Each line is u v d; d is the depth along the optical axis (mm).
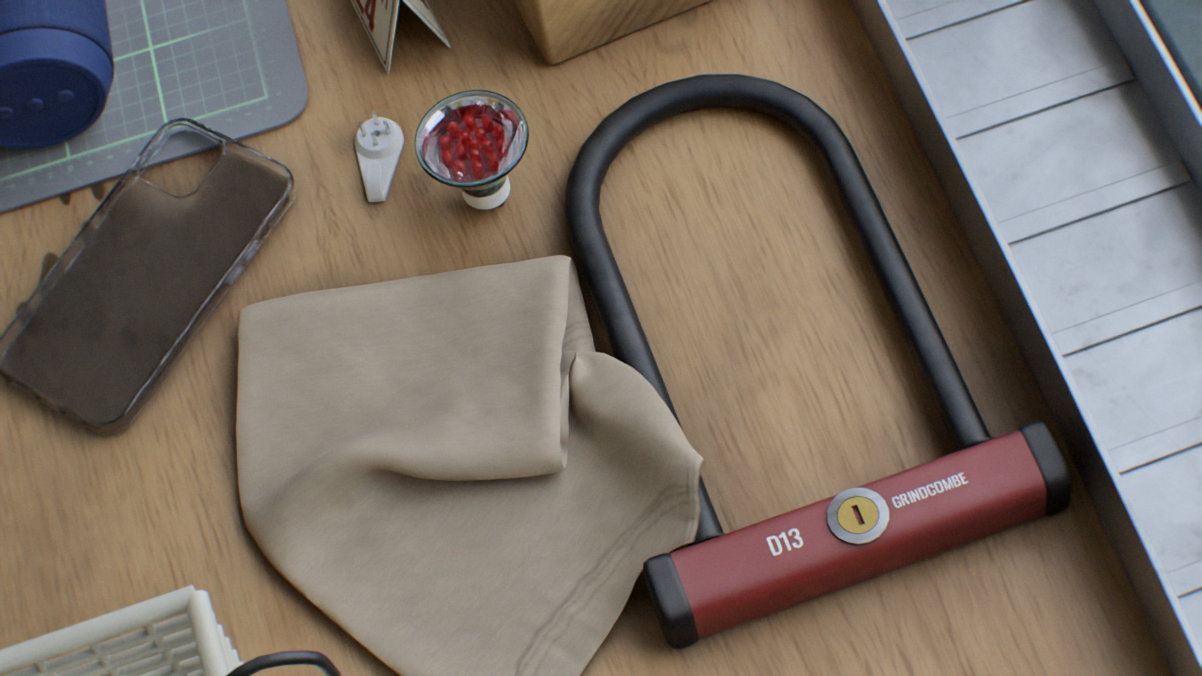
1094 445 910
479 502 969
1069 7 1060
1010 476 919
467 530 964
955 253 1009
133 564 979
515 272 1010
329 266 1041
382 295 1014
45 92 1045
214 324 1033
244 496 982
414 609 951
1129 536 901
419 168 1061
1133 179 1010
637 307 1013
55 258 1060
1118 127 1026
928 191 1025
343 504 970
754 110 1049
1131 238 998
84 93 1053
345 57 1096
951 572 938
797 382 987
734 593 911
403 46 1095
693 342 1002
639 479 949
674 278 1018
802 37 1073
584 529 958
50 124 1066
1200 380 962
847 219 1023
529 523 962
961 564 939
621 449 955
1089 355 973
